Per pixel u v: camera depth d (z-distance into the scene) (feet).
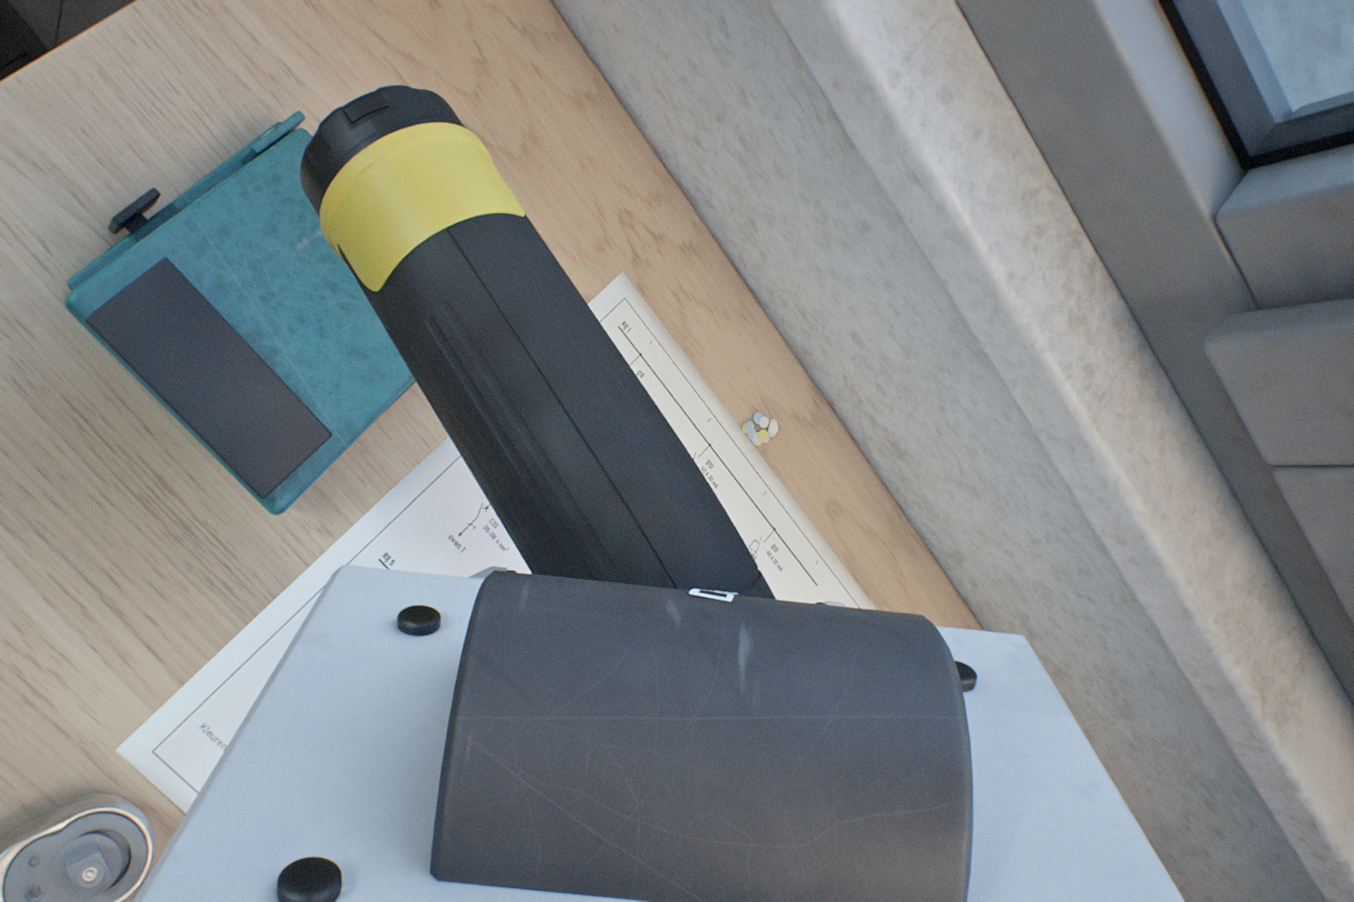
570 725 0.375
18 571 1.341
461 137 0.792
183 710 1.427
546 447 0.686
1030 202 1.392
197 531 1.444
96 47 1.404
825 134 1.553
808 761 0.375
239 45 1.491
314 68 1.541
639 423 0.700
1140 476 1.481
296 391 1.304
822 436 1.967
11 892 1.259
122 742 1.392
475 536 1.634
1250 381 1.327
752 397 1.894
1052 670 2.118
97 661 1.381
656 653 0.395
